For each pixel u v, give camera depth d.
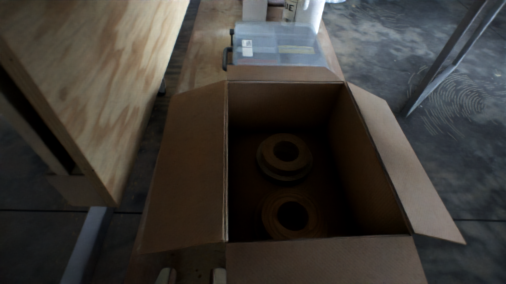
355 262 0.345
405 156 0.499
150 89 0.572
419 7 1.684
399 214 0.392
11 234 0.666
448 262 0.677
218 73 0.851
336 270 0.339
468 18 0.739
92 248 0.522
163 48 0.657
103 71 0.374
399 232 0.392
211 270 0.450
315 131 0.699
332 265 0.342
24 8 0.238
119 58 0.422
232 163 0.626
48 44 0.267
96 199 0.418
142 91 0.526
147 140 0.882
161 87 0.989
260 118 0.653
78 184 0.385
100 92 0.368
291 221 0.542
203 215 0.378
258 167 0.610
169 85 1.068
